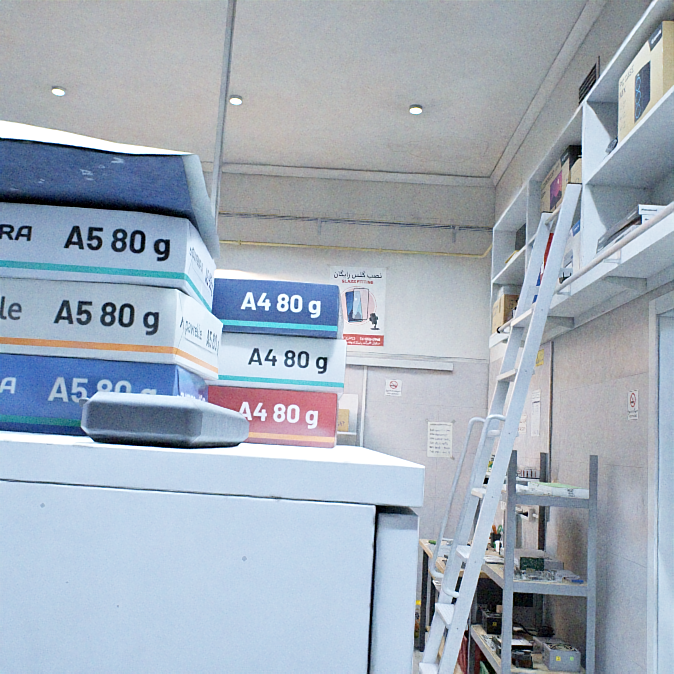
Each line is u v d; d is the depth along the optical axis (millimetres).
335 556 284
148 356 501
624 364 3342
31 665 280
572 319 4050
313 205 6746
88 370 506
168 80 5228
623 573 3205
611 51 3783
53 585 284
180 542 286
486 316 6582
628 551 3165
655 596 2853
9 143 435
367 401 6492
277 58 4829
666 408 2943
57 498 289
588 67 4157
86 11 4419
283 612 281
